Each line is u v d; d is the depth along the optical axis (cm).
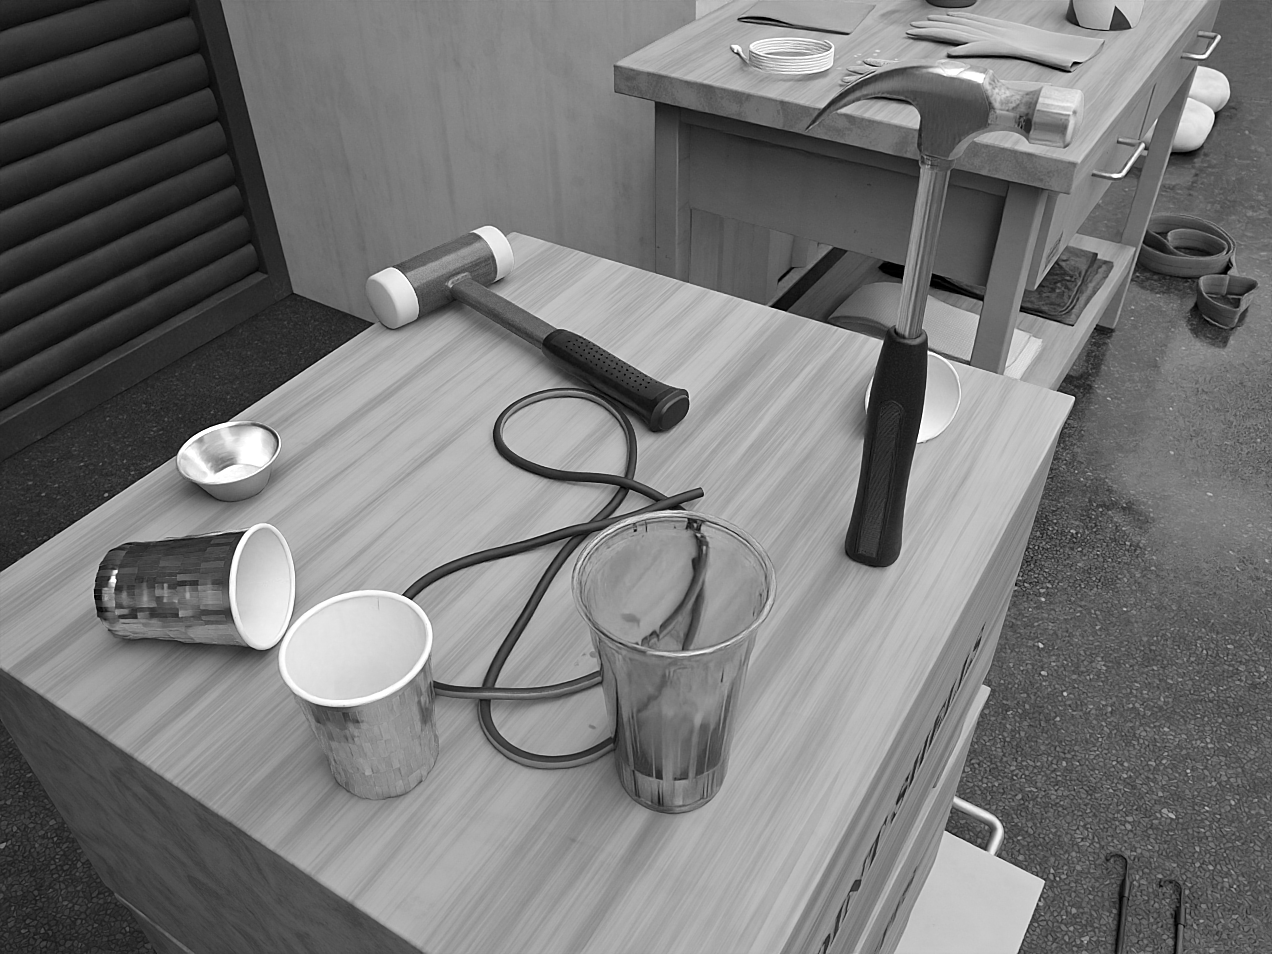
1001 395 86.7
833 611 68.9
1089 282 222.2
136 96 219.0
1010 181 123.9
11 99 198.5
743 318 96.3
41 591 71.3
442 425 84.7
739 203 154.9
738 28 155.3
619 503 76.6
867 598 69.7
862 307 208.3
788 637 67.2
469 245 97.4
